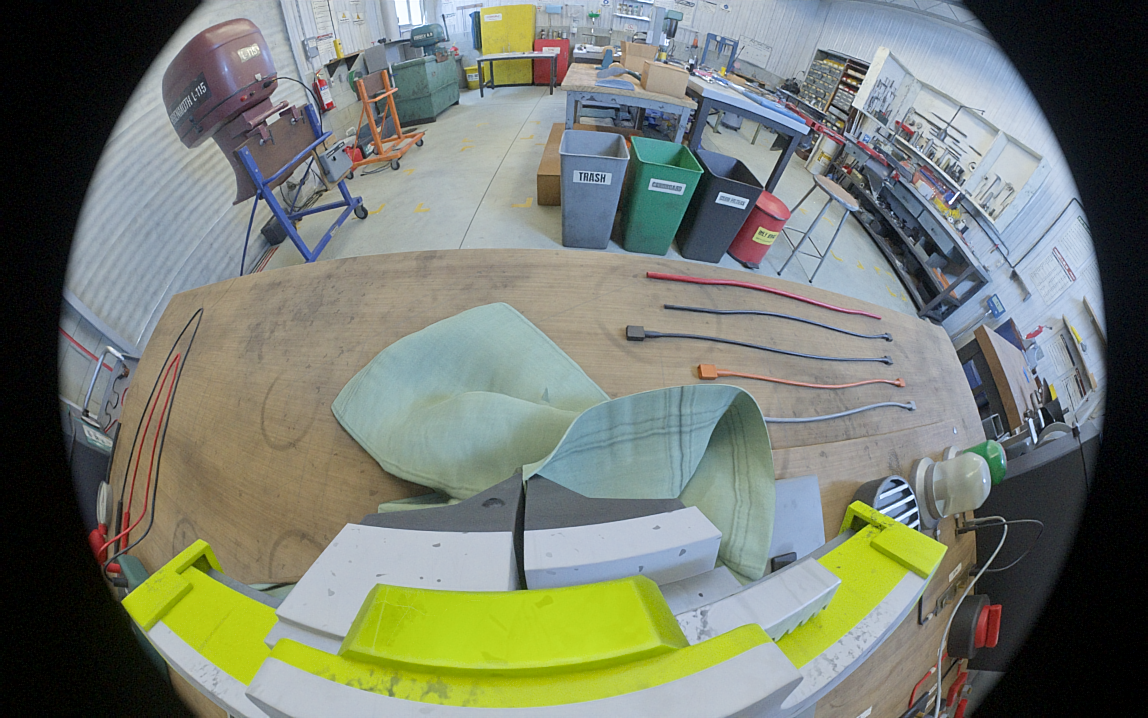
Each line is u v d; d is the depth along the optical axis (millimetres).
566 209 1317
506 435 132
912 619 80
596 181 1169
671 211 1297
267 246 1520
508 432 133
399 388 162
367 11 1323
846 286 1718
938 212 1302
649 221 1365
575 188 1207
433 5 2326
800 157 3436
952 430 165
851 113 2193
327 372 170
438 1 2291
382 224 1621
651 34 1372
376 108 2470
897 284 1950
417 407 159
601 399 172
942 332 272
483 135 2427
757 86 2622
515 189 1841
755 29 2614
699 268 244
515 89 3765
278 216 889
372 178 1990
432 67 2194
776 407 183
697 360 197
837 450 154
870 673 67
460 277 218
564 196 1250
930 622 72
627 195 1411
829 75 2275
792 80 3084
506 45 3132
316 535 117
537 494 79
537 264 230
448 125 2664
